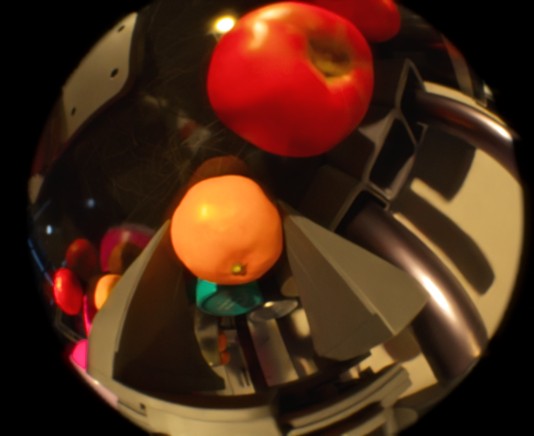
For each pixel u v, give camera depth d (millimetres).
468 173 53
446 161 77
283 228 79
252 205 58
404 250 52
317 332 59
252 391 279
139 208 75
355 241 76
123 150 52
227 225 52
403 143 77
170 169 71
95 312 68
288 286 130
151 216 81
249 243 56
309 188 104
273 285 165
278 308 160
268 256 65
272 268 155
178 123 59
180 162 72
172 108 53
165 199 80
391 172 93
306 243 55
